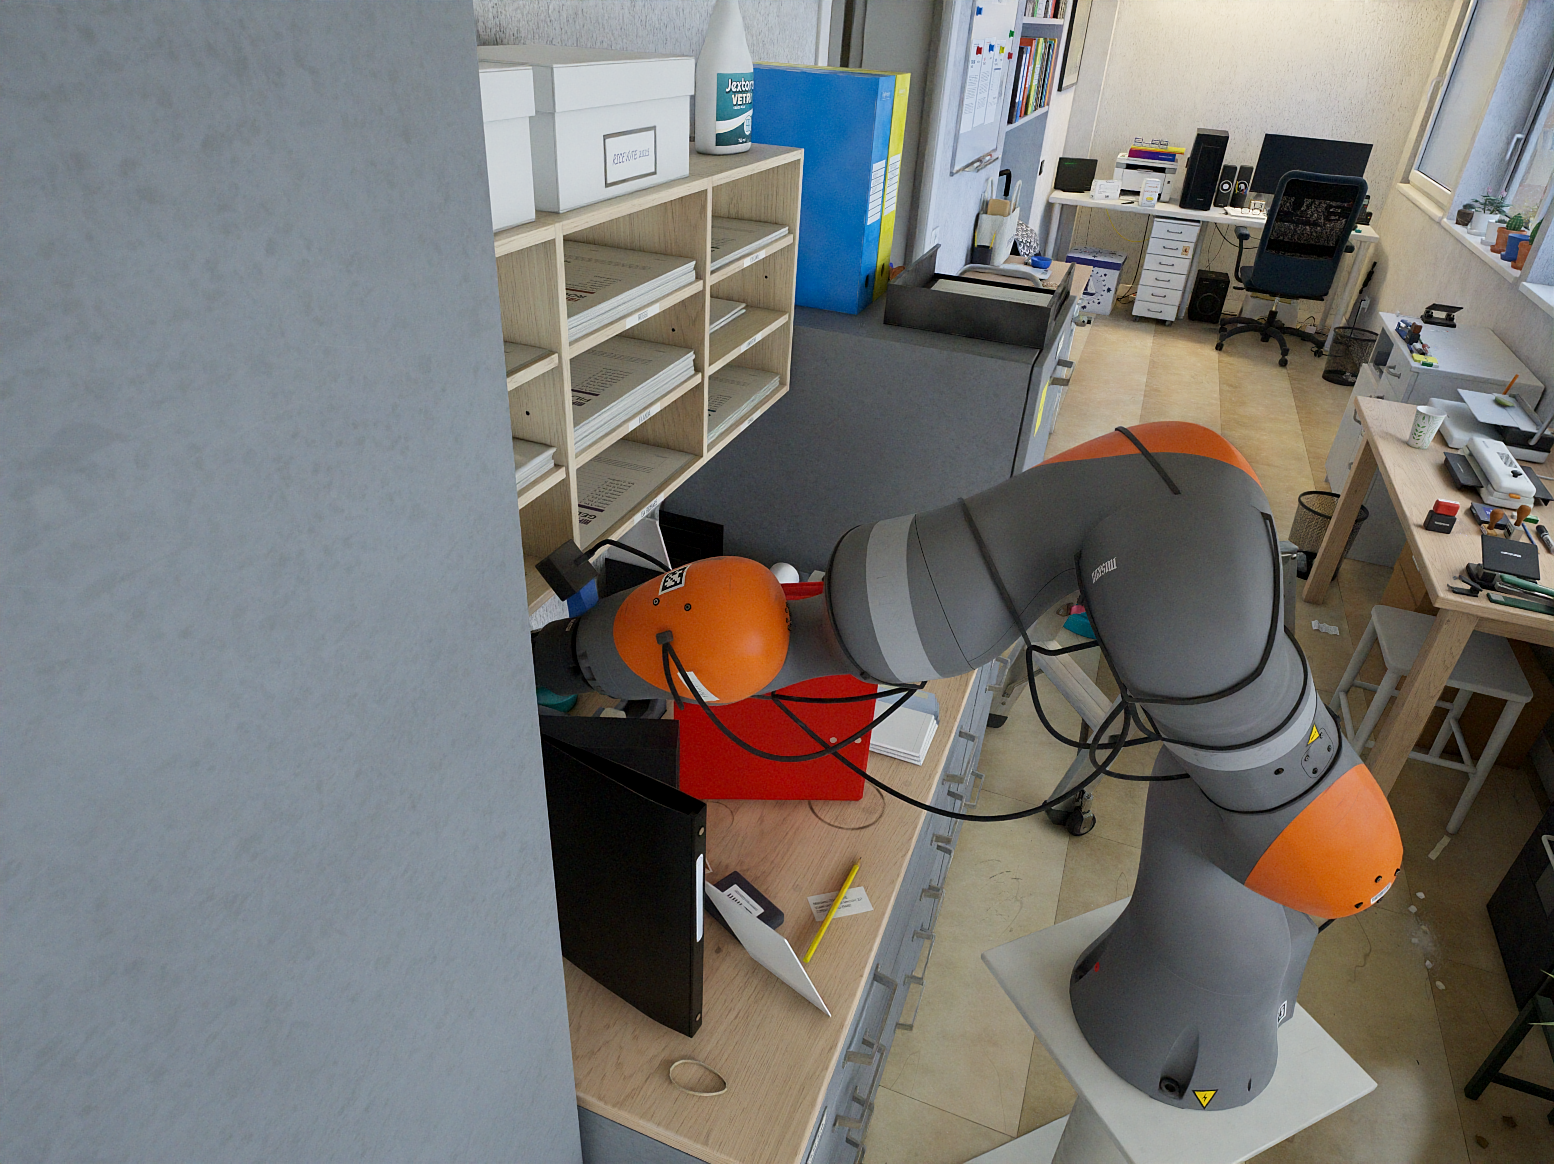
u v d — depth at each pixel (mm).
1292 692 732
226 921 414
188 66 310
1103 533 678
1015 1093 1825
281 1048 468
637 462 1243
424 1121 616
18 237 275
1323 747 818
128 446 322
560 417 934
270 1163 479
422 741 520
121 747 346
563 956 1038
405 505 463
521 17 1101
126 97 294
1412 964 2123
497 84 749
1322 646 3217
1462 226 4724
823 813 1243
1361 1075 1106
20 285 278
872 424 1542
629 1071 931
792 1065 945
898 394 1502
